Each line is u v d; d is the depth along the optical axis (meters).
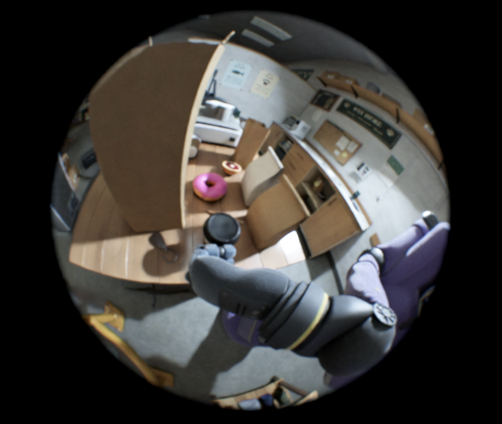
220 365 0.430
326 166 1.613
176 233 0.254
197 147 0.414
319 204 1.580
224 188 0.353
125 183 0.114
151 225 0.213
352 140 1.296
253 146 0.426
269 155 0.347
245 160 0.474
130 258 0.165
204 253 0.130
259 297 0.072
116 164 0.085
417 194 0.455
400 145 0.574
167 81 0.050
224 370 0.393
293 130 2.037
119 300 0.412
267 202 0.284
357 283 0.097
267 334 0.052
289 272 1.336
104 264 0.114
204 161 0.445
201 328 0.651
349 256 1.400
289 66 2.123
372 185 1.125
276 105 2.005
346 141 1.400
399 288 0.089
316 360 0.558
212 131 0.481
